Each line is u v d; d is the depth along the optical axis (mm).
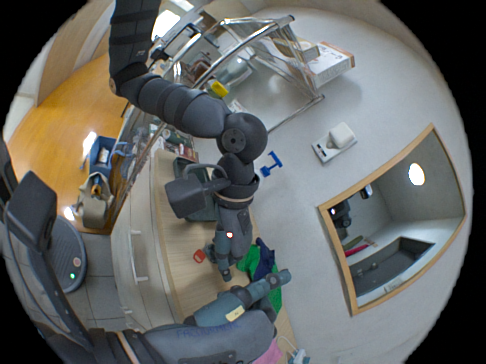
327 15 354
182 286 211
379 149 301
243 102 694
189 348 52
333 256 356
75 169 700
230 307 87
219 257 214
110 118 1149
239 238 210
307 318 342
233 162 158
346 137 339
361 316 228
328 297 327
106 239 755
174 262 226
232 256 230
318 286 359
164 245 232
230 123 145
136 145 754
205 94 158
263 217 529
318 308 334
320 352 251
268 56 503
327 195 403
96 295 487
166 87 154
